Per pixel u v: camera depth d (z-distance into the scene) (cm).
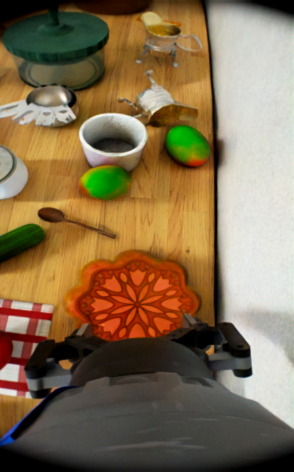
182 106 45.3
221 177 46.3
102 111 48.5
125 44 54.7
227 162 44.1
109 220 42.9
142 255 37.1
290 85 26.8
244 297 33.8
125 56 53.5
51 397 8.4
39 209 40.9
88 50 39.9
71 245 41.0
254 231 33.1
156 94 42.9
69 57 39.5
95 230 40.9
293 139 26.3
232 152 42.3
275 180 29.4
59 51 37.8
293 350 23.1
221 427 5.0
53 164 44.3
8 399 33.8
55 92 43.7
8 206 41.3
